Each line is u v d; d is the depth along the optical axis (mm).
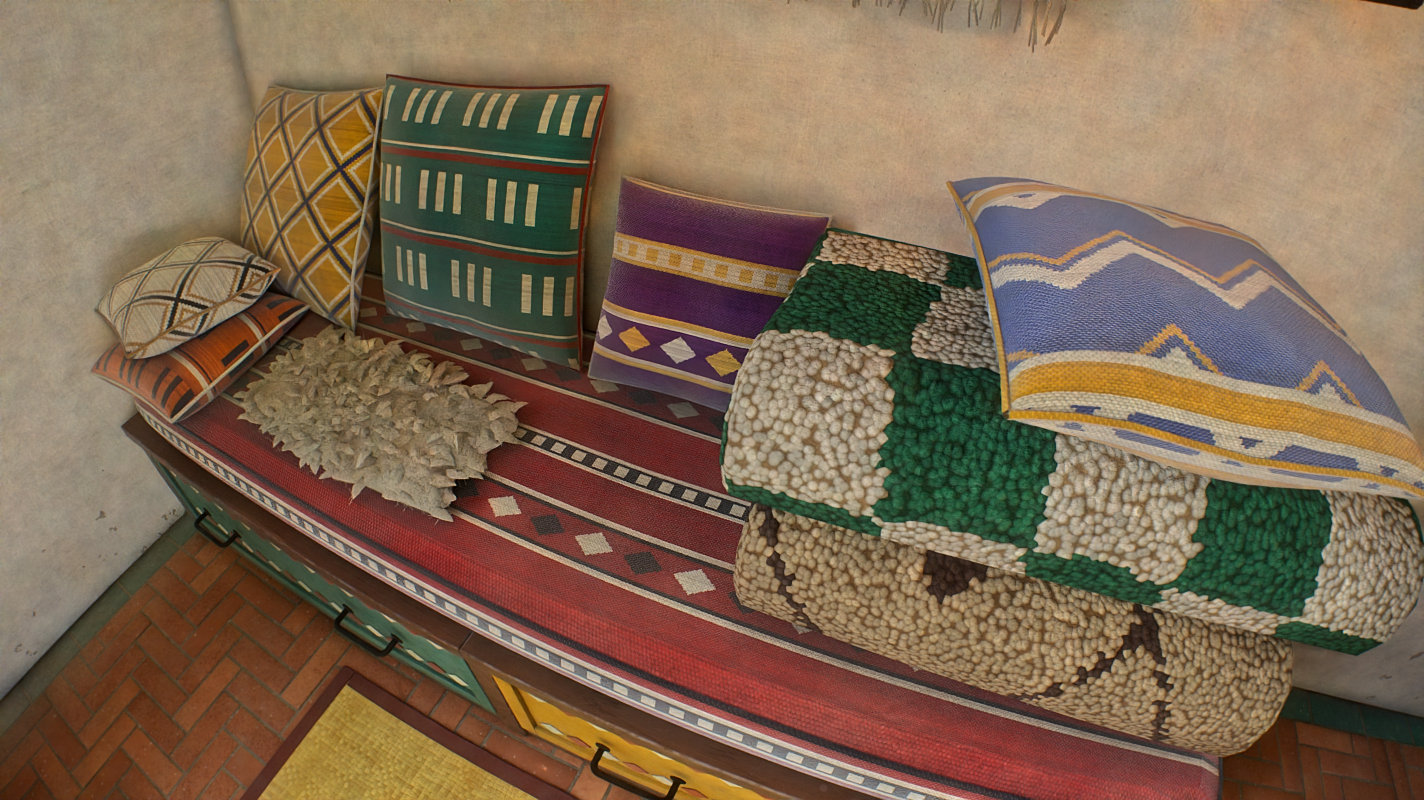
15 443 789
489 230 842
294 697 928
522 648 657
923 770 536
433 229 871
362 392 853
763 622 650
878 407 426
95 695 843
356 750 872
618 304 841
